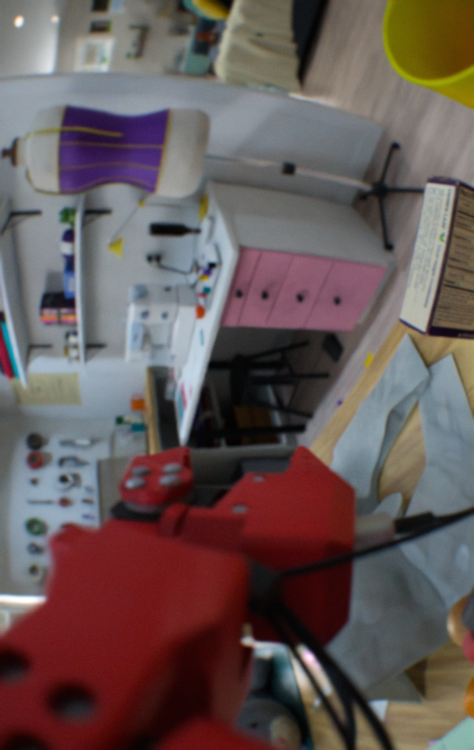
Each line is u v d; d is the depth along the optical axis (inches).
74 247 64.42
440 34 4.63
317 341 89.84
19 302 74.52
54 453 102.46
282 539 3.18
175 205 63.90
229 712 2.48
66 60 172.50
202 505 4.30
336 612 3.21
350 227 65.68
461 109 42.15
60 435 106.46
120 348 93.97
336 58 70.91
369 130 60.63
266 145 61.66
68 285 69.16
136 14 159.05
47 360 91.47
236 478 102.92
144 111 52.54
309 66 83.49
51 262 70.97
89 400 106.95
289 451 100.17
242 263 54.19
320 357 88.63
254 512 3.68
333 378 83.38
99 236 69.44
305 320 65.72
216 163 62.96
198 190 66.61
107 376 100.80
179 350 75.54
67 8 142.22
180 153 44.97
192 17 156.55
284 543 3.15
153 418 90.96
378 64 57.59
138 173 47.27
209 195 62.60
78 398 105.21
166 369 103.43
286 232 58.04
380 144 62.37
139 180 48.65
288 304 62.10
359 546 4.06
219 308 57.74
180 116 42.70
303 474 4.52
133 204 65.97
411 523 4.17
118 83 47.10
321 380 88.27
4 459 97.45
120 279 78.47
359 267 58.51
